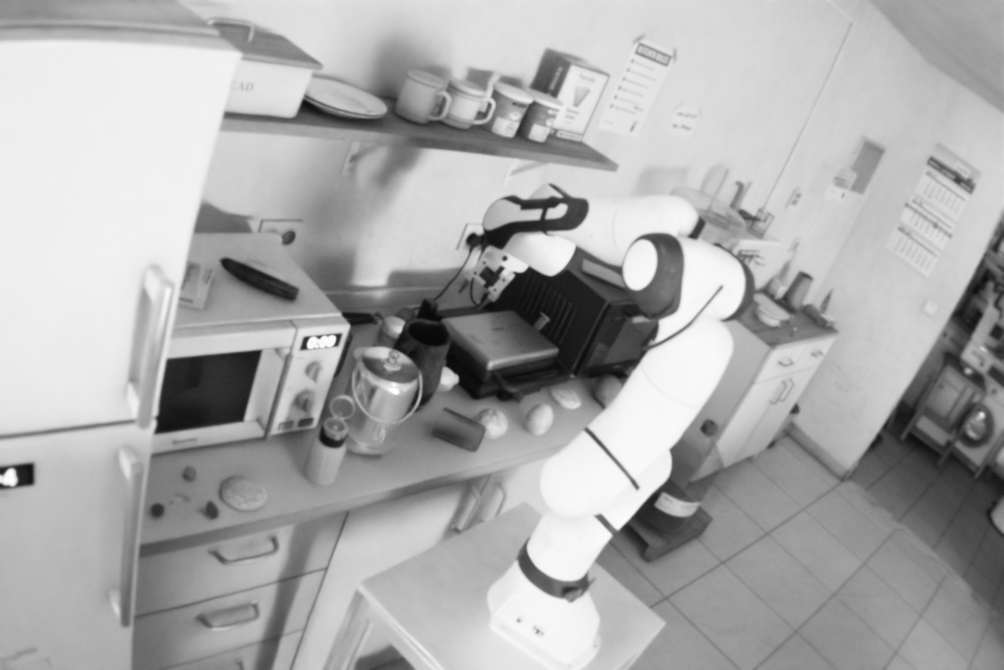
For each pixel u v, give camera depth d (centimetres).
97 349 80.4
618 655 135.0
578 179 236.0
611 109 225.7
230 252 149.3
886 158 401.5
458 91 166.0
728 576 317.3
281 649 166.6
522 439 182.3
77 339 77.8
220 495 130.9
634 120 235.8
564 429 192.8
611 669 131.3
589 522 125.3
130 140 69.2
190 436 133.7
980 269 562.5
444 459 165.0
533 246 141.5
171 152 73.2
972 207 366.2
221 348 127.1
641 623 144.5
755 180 310.2
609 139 233.9
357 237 193.7
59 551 92.3
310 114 141.8
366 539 160.8
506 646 128.0
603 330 203.6
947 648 319.7
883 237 408.2
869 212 413.0
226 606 143.0
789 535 362.2
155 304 77.4
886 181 403.3
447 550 143.4
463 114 168.4
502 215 139.0
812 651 290.5
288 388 143.3
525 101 174.6
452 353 190.1
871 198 411.2
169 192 75.8
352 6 153.0
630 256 109.1
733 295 111.4
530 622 129.3
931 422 514.8
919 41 309.8
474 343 187.5
